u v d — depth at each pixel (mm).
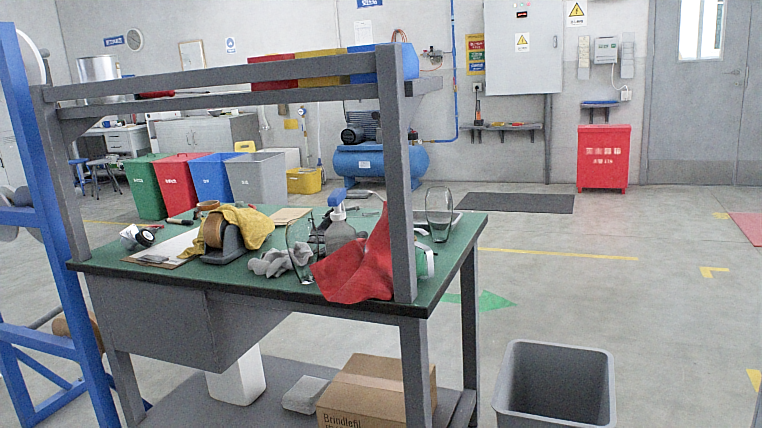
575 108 4706
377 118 5056
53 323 1708
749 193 4160
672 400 1808
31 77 1490
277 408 1678
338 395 1471
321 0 5373
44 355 2489
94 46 6874
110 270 1386
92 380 1602
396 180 962
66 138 1398
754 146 4211
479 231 1473
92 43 6873
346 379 1544
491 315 2552
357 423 1398
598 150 4400
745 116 4173
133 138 6371
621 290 2686
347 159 5298
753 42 3992
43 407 1983
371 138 5529
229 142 5742
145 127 6544
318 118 5695
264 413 1657
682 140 4425
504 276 2991
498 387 1304
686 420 1700
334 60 949
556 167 4938
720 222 3550
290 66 989
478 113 4971
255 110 6112
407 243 994
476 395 1719
